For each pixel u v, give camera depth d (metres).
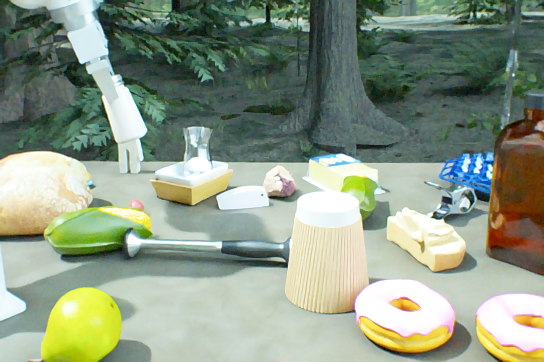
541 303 0.619
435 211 0.950
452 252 0.765
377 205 1.012
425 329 0.582
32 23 3.724
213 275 0.767
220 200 0.999
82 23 0.953
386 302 0.617
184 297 0.713
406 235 0.825
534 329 0.568
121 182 1.160
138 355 0.603
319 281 0.668
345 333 0.634
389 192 1.077
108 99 1.008
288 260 0.770
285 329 0.642
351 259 0.669
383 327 0.593
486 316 0.598
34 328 0.658
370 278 0.754
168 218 0.967
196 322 0.659
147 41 3.687
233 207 1.004
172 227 0.929
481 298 0.705
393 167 1.231
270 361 0.588
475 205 1.006
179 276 0.767
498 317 0.589
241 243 0.787
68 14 0.934
